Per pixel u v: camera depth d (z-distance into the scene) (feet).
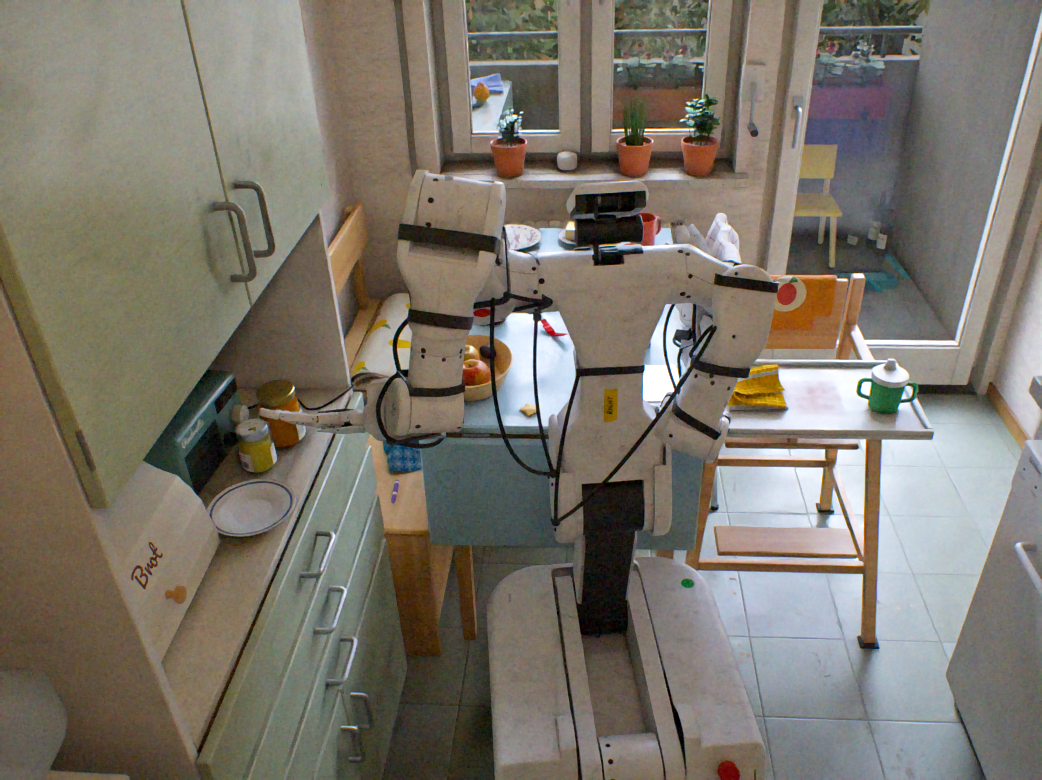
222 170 3.506
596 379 5.001
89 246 2.586
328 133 8.824
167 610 3.843
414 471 7.370
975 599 6.243
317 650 4.793
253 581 4.187
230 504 4.617
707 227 9.702
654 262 4.769
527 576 6.623
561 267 4.746
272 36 4.023
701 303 4.896
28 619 3.020
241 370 5.584
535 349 4.904
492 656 6.018
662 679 5.778
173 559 3.931
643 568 6.654
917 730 6.801
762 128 9.062
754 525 8.830
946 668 7.282
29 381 2.448
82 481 2.653
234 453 5.052
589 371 4.965
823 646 7.522
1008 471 9.407
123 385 2.785
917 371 10.566
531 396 6.553
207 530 4.262
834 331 7.383
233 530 4.425
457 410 4.071
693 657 5.935
